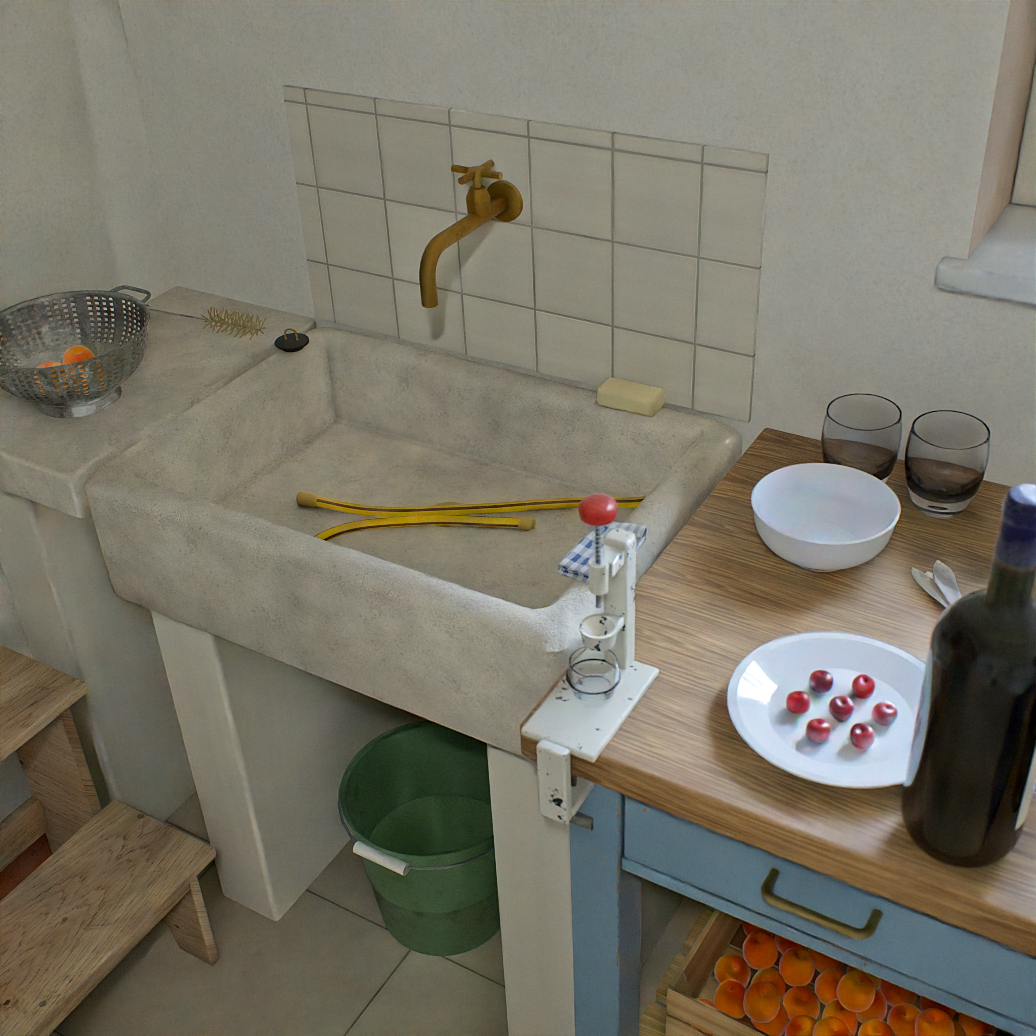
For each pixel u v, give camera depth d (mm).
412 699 1533
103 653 2068
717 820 1178
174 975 2054
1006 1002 1170
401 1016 1976
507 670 1415
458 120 1695
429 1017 1973
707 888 1307
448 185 1757
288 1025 1972
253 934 2113
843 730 1221
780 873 1239
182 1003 2011
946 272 1446
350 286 1947
